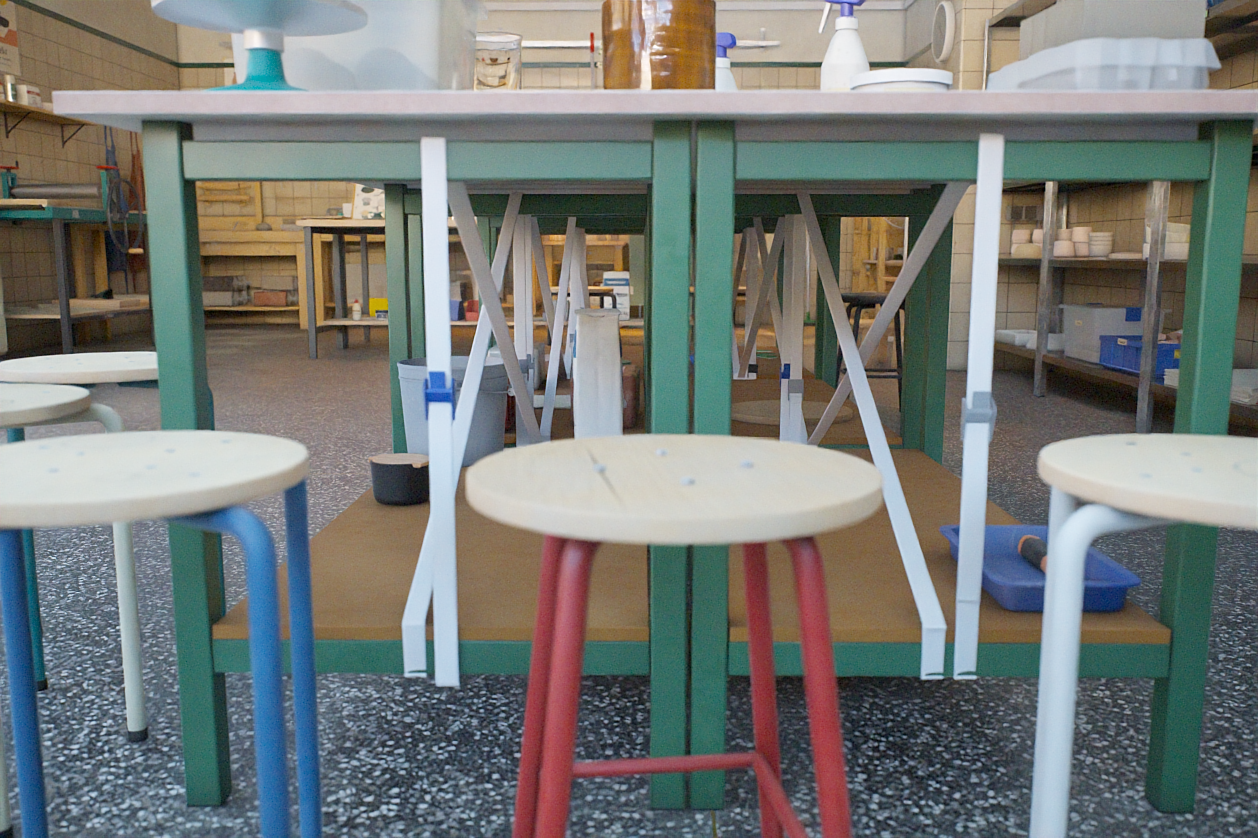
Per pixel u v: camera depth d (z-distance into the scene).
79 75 7.564
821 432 2.199
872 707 1.527
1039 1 5.048
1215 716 1.498
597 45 8.971
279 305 9.015
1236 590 2.054
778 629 1.211
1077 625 0.805
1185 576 1.193
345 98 1.067
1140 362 3.902
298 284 8.786
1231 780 1.317
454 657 1.215
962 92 1.059
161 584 2.086
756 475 0.827
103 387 5.080
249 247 8.763
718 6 9.039
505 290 9.449
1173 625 1.206
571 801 1.266
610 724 1.471
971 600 1.200
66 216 6.099
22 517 0.739
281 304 9.014
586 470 0.846
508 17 9.096
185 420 1.180
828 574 1.412
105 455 0.907
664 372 1.165
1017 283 5.727
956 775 1.329
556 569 0.937
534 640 0.959
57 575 2.143
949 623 1.226
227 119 1.126
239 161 1.139
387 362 6.223
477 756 1.378
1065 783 0.823
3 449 0.934
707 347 1.161
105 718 1.489
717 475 0.827
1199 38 1.139
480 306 3.490
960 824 1.216
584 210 2.206
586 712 1.510
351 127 1.198
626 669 1.220
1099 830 1.203
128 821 1.221
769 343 7.518
